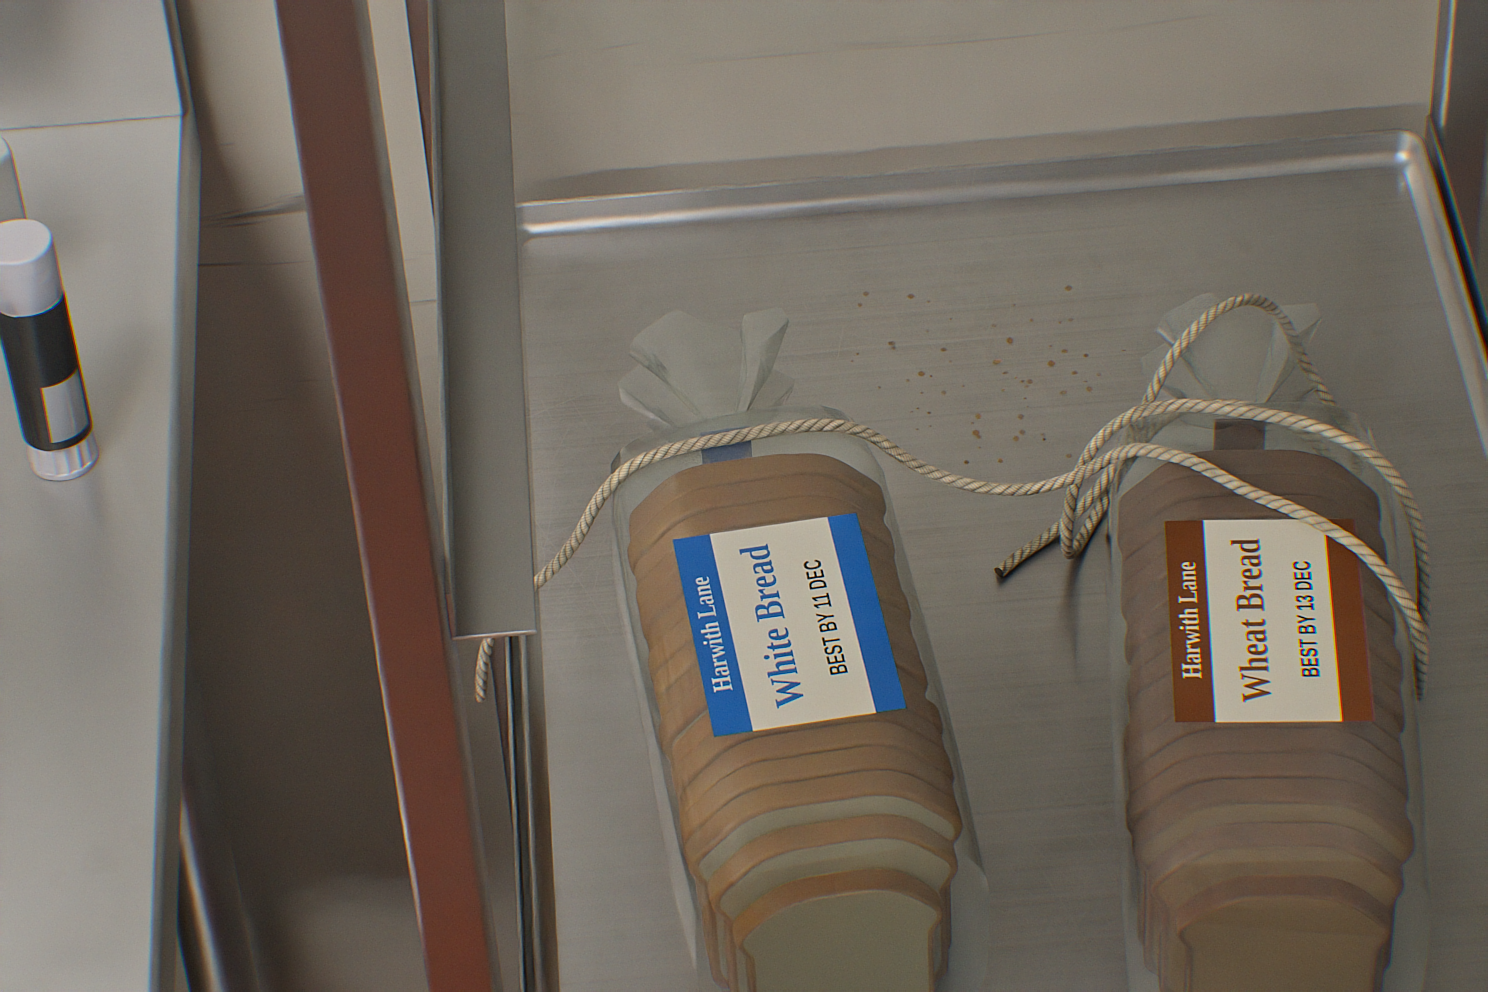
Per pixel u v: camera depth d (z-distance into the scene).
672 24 2.055
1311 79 2.105
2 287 1.783
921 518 1.895
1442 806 1.759
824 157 2.118
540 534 1.900
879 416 1.943
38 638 1.791
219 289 2.151
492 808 2.432
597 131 2.097
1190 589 1.696
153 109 2.031
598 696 1.828
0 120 2.030
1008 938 1.721
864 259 2.021
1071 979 1.704
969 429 1.934
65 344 1.813
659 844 1.766
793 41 2.067
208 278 2.145
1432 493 1.890
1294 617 1.682
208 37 2.041
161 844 1.707
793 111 2.097
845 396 1.954
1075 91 2.100
